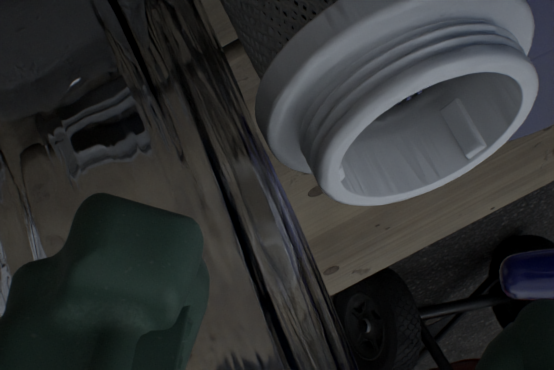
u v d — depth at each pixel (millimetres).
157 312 162
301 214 422
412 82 224
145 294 161
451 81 262
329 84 231
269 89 236
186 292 165
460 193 454
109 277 160
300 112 239
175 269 162
